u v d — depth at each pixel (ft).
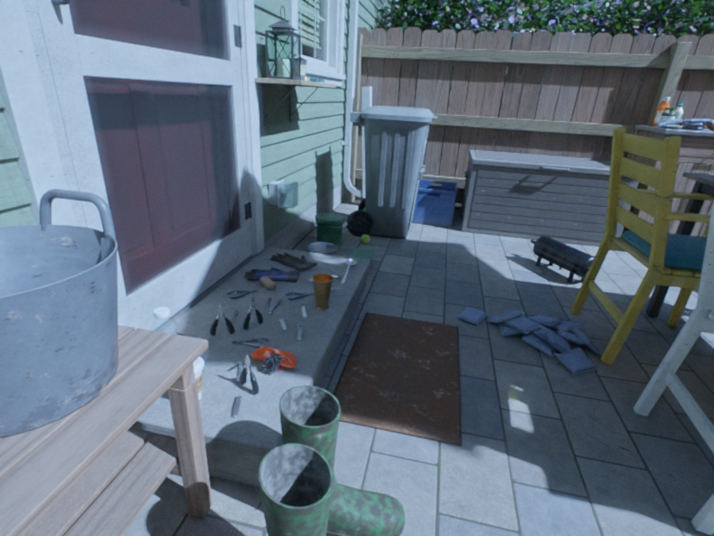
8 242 2.473
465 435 4.252
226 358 4.352
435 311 6.682
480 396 4.821
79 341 2.038
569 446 4.191
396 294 7.178
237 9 5.518
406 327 6.130
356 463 3.858
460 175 12.404
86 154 3.493
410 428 4.260
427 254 9.090
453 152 12.193
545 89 11.088
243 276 6.258
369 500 3.240
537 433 4.332
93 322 2.089
